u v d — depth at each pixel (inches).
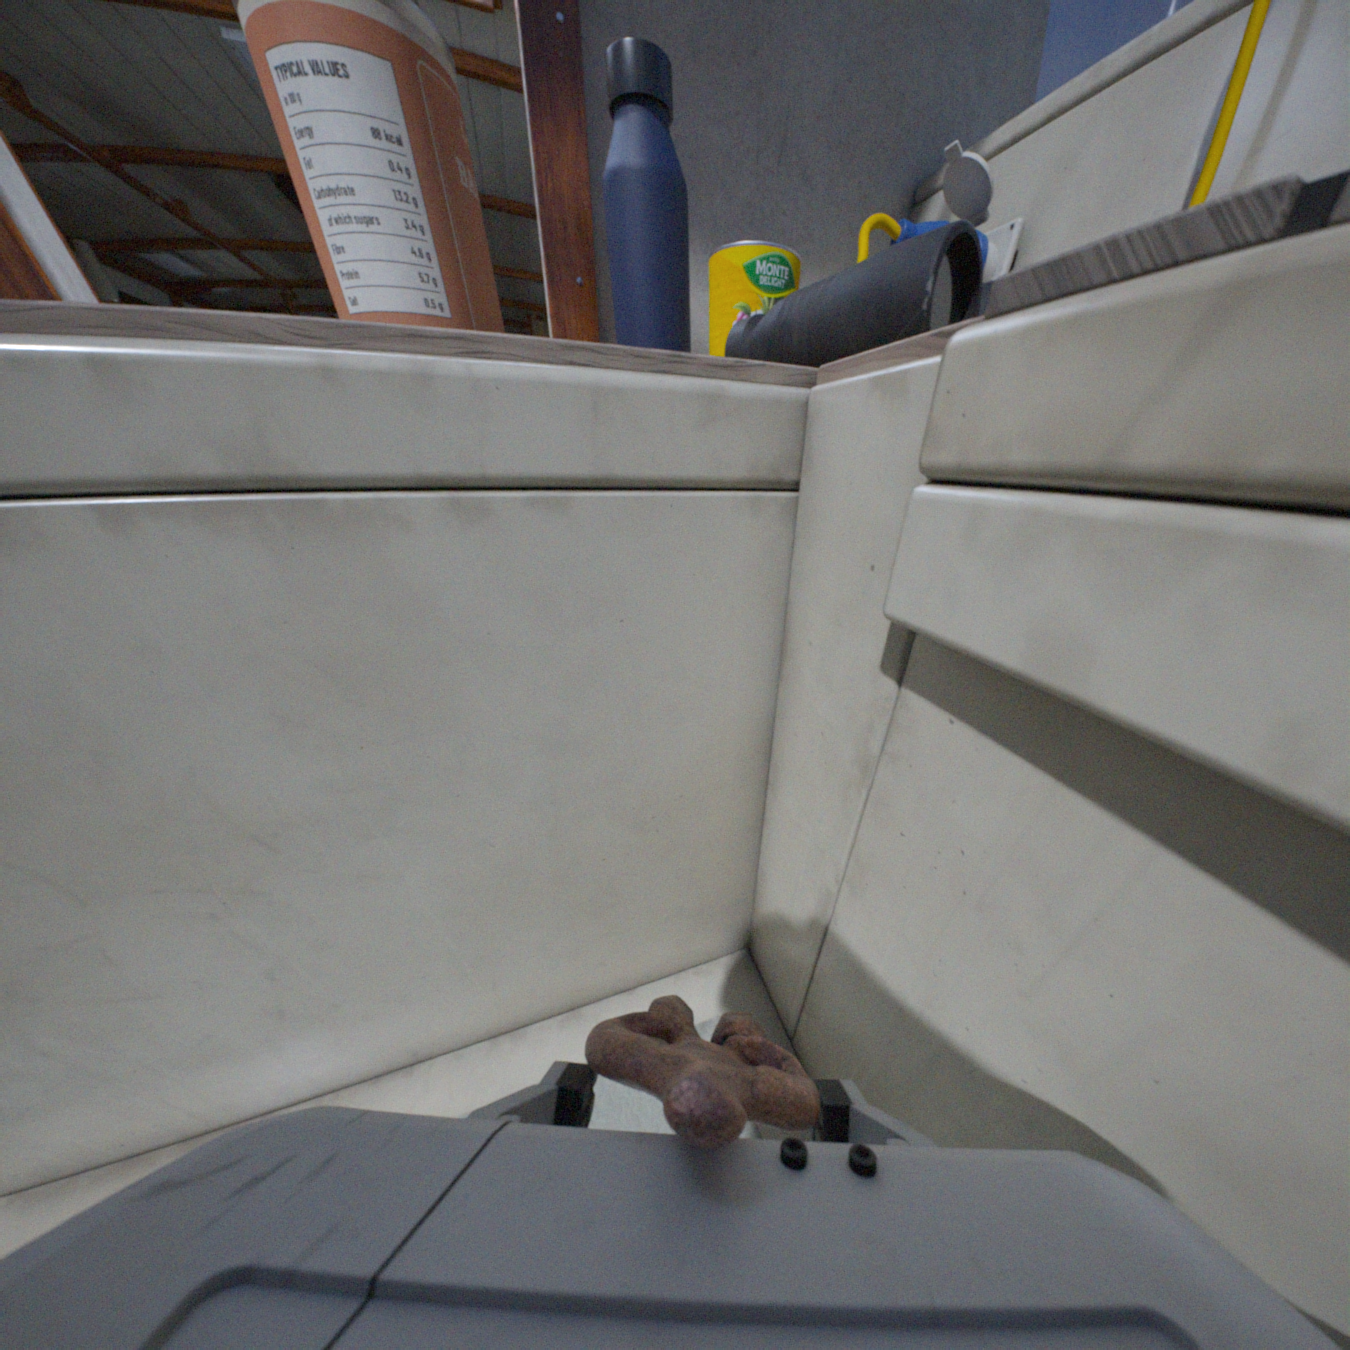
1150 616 2.71
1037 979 4.74
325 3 5.32
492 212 58.92
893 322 7.32
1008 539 3.48
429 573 6.16
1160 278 2.36
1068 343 2.81
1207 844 3.13
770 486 7.25
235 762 6.58
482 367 5.22
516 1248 2.51
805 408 6.72
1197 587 2.46
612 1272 2.42
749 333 9.88
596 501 6.41
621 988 14.44
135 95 37.63
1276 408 2.04
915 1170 3.40
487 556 6.30
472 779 8.20
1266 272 1.97
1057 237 18.09
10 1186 9.71
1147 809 3.47
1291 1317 2.27
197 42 33.20
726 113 20.21
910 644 5.69
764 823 11.97
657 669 8.32
